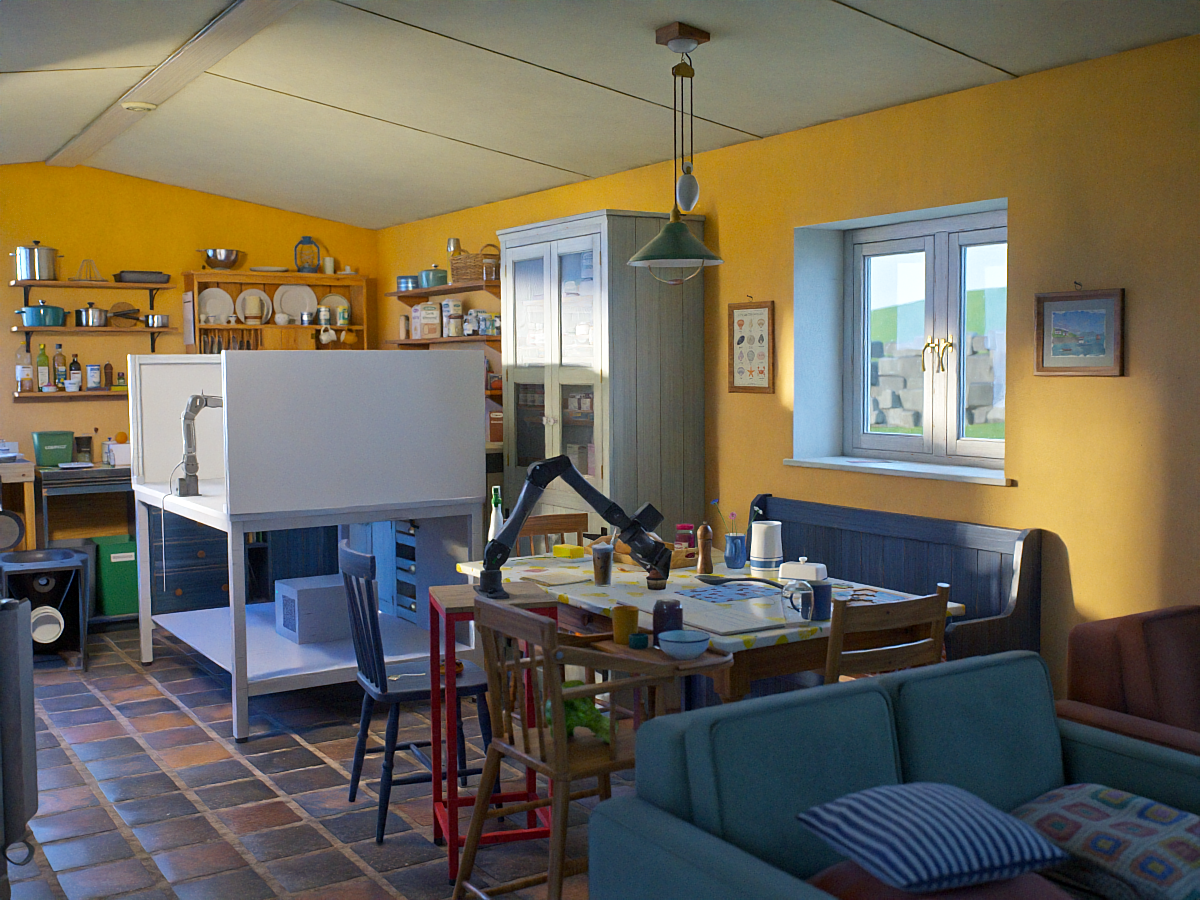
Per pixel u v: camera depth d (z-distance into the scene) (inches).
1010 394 155.69
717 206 203.29
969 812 85.86
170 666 240.66
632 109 186.67
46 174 280.42
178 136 242.68
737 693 126.07
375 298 323.16
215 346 293.95
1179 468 137.00
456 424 207.51
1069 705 121.93
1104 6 129.17
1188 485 136.19
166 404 242.78
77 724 202.14
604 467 199.93
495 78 179.92
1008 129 154.28
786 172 188.90
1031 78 151.12
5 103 204.38
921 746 103.09
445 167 240.37
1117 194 141.99
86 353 286.75
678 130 194.77
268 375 190.09
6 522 259.55
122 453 277.63
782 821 93.46
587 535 204.95
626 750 114.11
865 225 186.16
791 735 95.19
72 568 234.69
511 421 225.43
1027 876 86.46
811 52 153.27
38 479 266.07
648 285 200.98
